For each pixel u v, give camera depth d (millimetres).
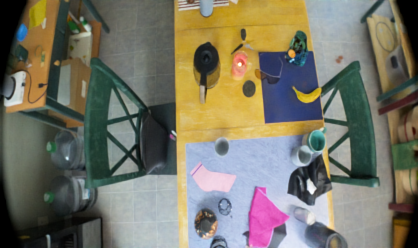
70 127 1662
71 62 1526
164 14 1981
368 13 1818
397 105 1561
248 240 952
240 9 1136
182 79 1076
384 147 1776
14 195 1091
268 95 1058
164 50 1923
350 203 1706
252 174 1000
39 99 1048
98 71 870
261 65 1083
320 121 1046
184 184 998
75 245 1269
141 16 1981
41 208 1359
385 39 1817
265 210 961
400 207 1522
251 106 1053
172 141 1332
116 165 977
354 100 882
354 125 896
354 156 893
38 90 1056
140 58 1913
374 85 1867
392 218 1668
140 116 1310
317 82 1068
